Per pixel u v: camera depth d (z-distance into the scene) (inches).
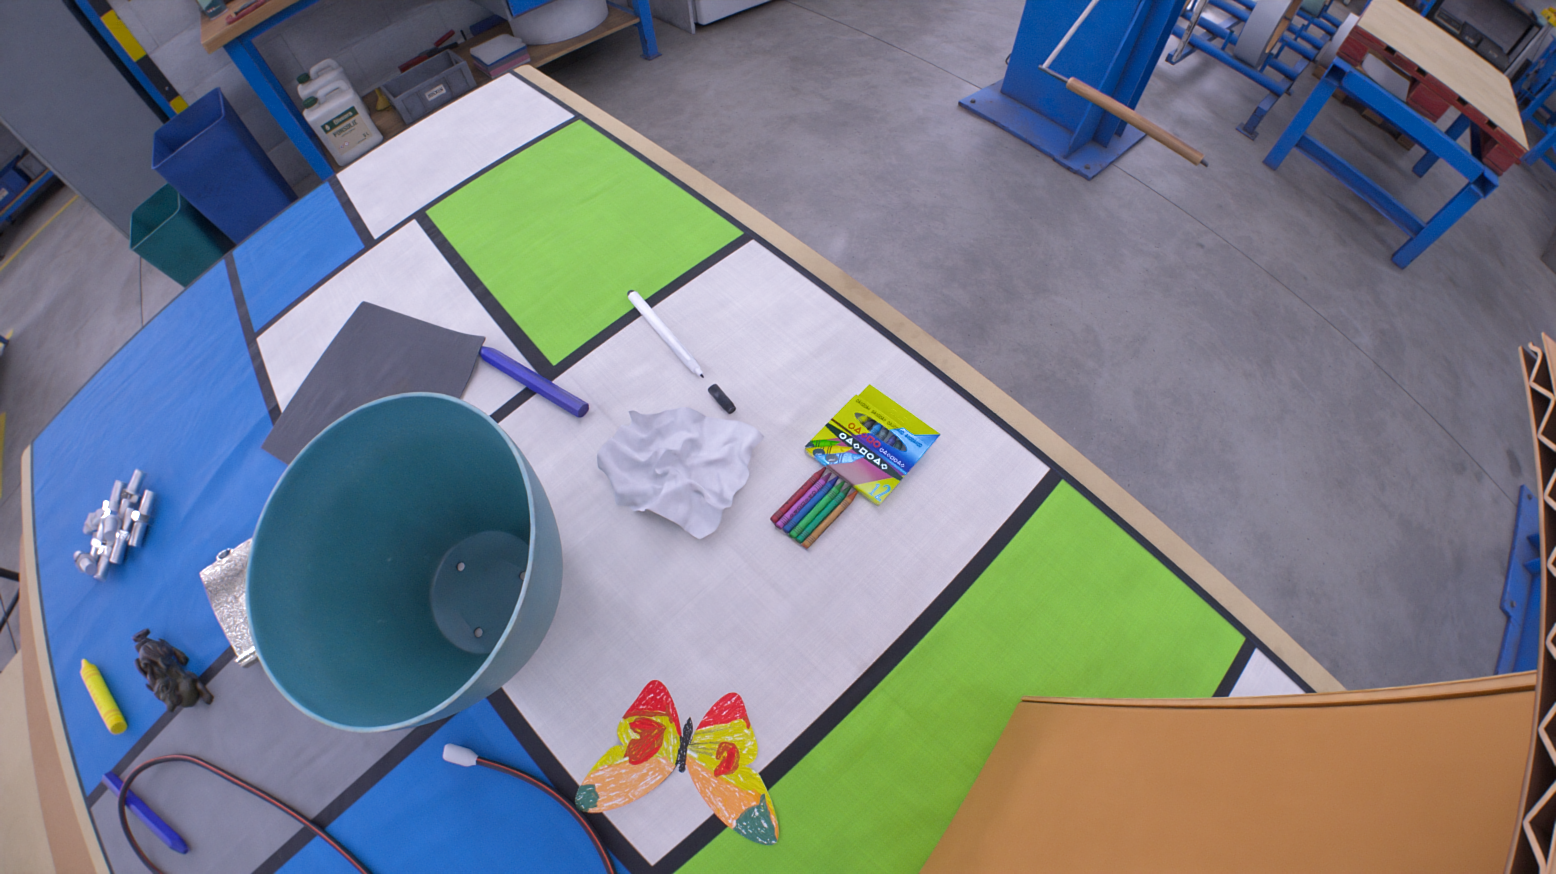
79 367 56.74
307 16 56.80
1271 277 65.51
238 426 15.57
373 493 12.14
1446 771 2.59
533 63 71.31
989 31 91.31
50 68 33.87
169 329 17.60
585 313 17.63
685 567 14.14
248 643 11.74
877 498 14.76
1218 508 50.79
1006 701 12.75
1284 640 13.22
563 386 16.42
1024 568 14.24
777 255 18.77
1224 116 83.67
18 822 12.49
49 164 40.39
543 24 71.13
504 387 16.38
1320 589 46.76
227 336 17.35
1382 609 45.45
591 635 13.28
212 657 12.06
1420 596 45.81
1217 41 99.66
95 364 56.97
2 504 45.35
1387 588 46.44
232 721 11.32
